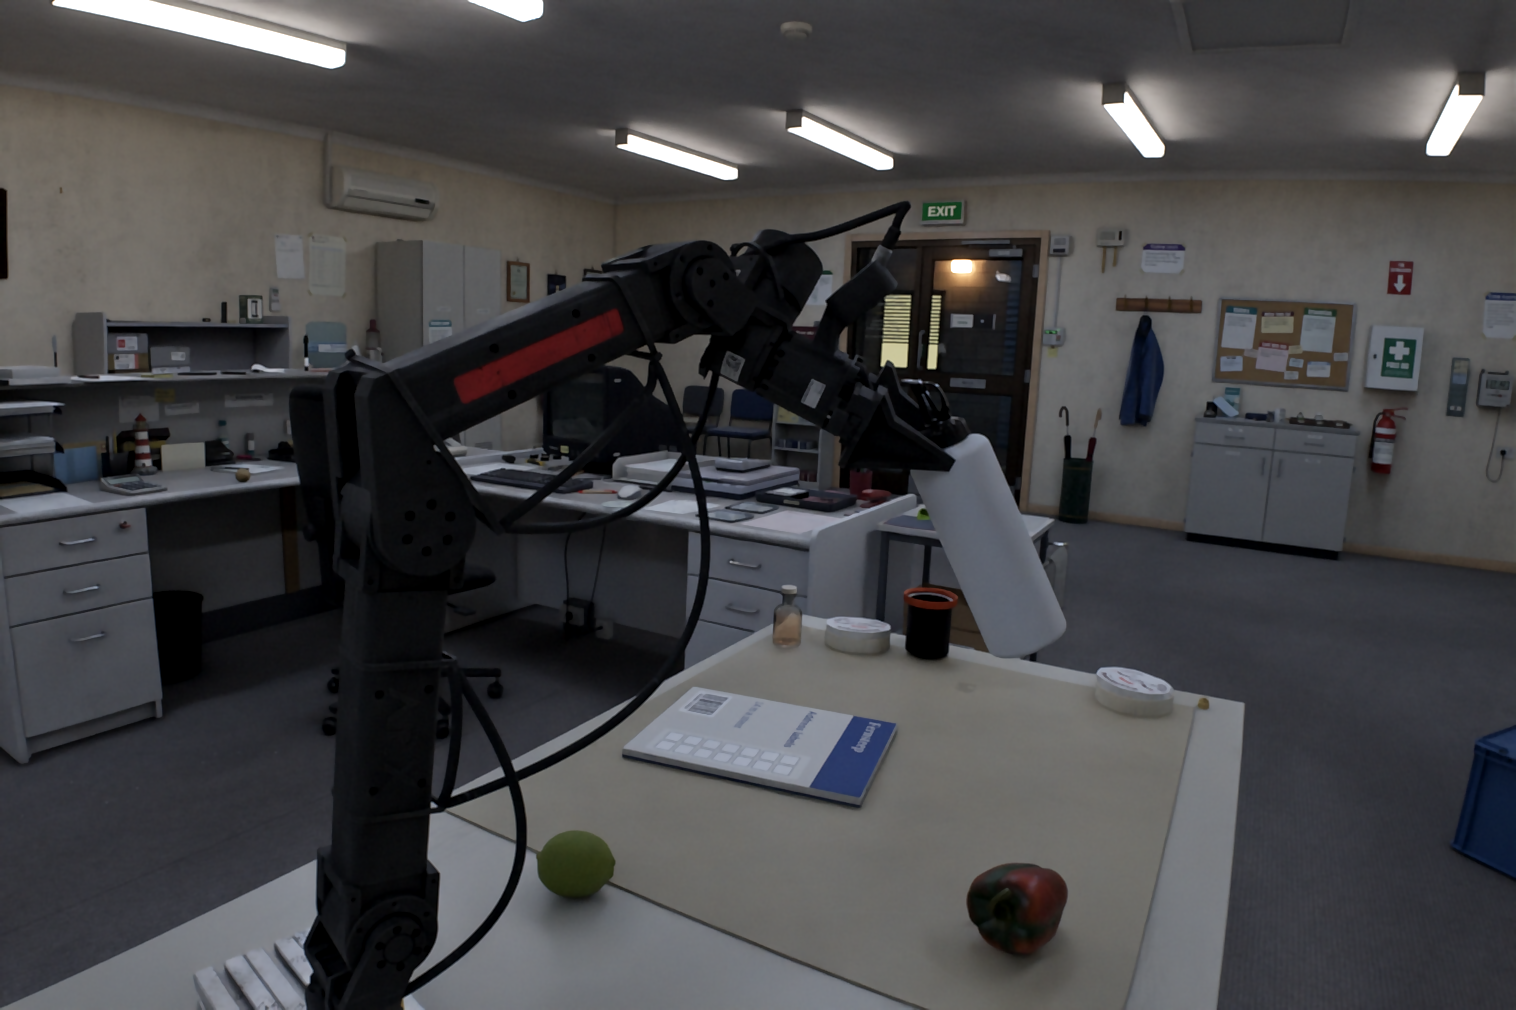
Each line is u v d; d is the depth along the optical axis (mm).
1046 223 6753
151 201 5030
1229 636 4037
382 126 5825
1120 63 3978
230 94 4927
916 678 1403
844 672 1417
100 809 2156
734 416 8227
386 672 508
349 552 526
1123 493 6699
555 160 6934
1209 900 833
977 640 2720
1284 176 5884
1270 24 3296
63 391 2848
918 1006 689
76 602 2438
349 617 521
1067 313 6755
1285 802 2480
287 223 5839
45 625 2364
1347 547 5947
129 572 2571
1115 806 1016
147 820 2133
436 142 6335
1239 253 6103
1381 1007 1612
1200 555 5717
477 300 6705
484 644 3588
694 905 812
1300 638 4022
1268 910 1964
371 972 509
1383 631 4143
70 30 3655
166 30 3759
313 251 6036
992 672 1442
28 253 4470
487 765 2579
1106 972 727
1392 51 3412
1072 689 1379
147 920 1750
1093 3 3290
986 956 750
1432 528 5670
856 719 1210
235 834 2117
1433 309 5525
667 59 4291
